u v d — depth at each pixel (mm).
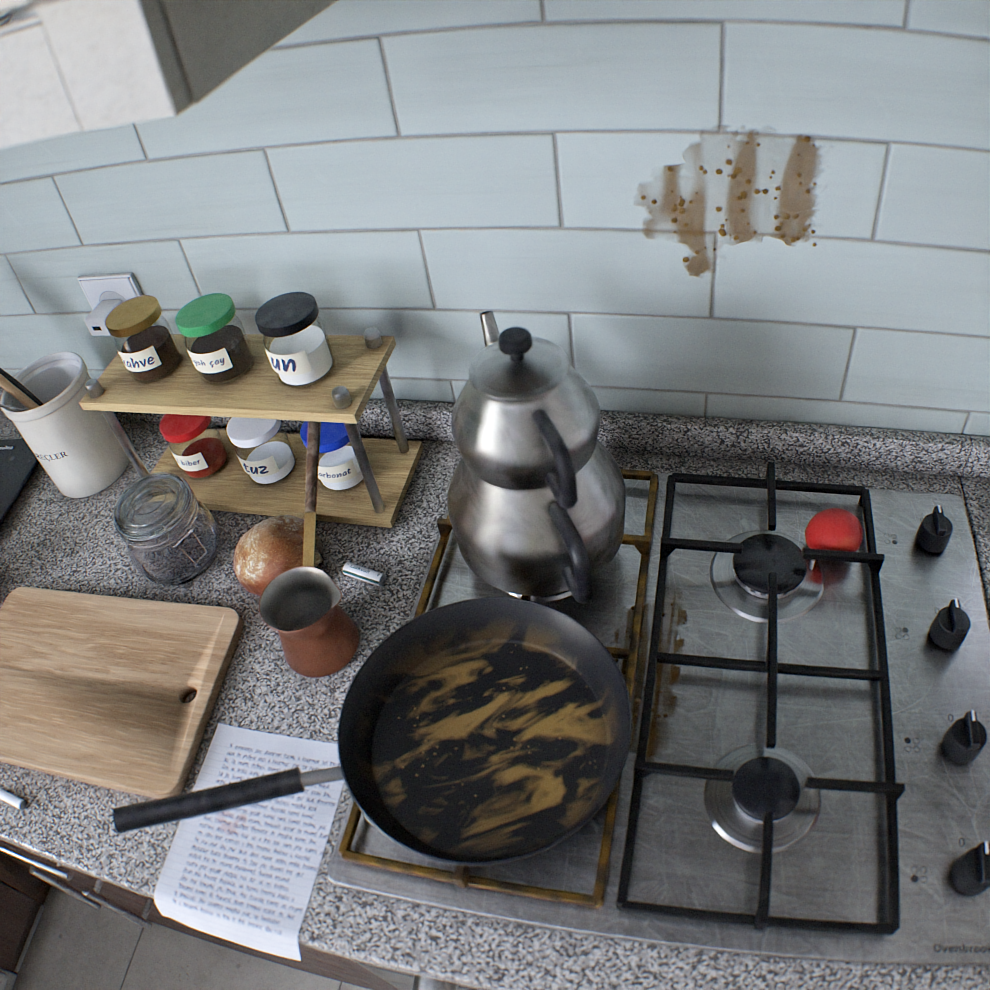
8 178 838
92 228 876
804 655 729
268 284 894
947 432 850
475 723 668
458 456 977
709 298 794
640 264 782
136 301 835
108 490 1008
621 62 636
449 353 919
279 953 606
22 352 1070
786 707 695
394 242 820
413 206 783
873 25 564
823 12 566
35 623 840
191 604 839
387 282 861
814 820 616
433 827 606
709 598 787
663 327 833
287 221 826
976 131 603
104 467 993
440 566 853
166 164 793
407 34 652
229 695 772
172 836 669
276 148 761
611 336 856
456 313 874
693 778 660
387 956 584
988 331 744
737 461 921
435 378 955
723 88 636
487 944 586
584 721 659
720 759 667
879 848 593
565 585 748
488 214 774
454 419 691
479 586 830
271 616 752
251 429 906
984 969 512
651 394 904
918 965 526
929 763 636
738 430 887
